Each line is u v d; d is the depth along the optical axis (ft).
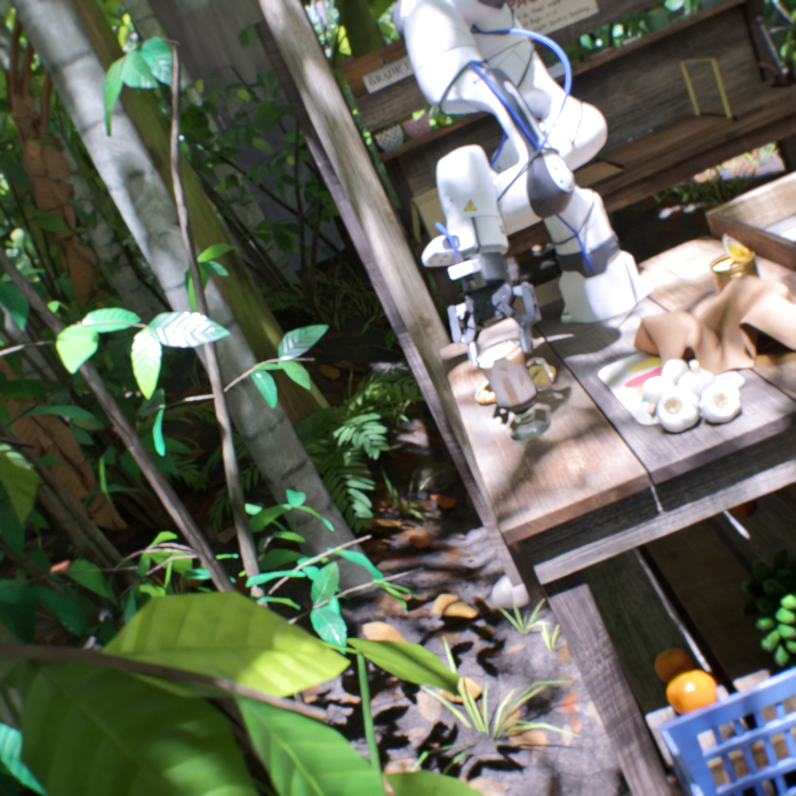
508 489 3.941
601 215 5.202
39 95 14.416
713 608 5.191
